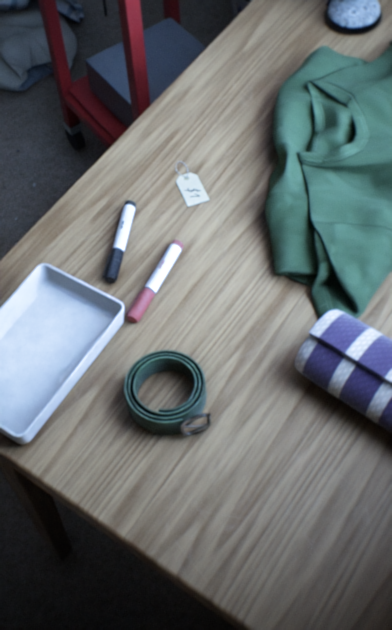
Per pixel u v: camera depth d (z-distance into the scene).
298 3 1.445
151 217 1.204
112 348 1.082
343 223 1.086
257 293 1.105
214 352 1.061
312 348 0.976
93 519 0.956
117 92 2.027
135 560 1.681
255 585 0.889
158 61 2.071
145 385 1.045
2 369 1.079
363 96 1.201
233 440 0.988
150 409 0.988
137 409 0.993
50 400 1.009
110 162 1.277
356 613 0.861
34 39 2.485
